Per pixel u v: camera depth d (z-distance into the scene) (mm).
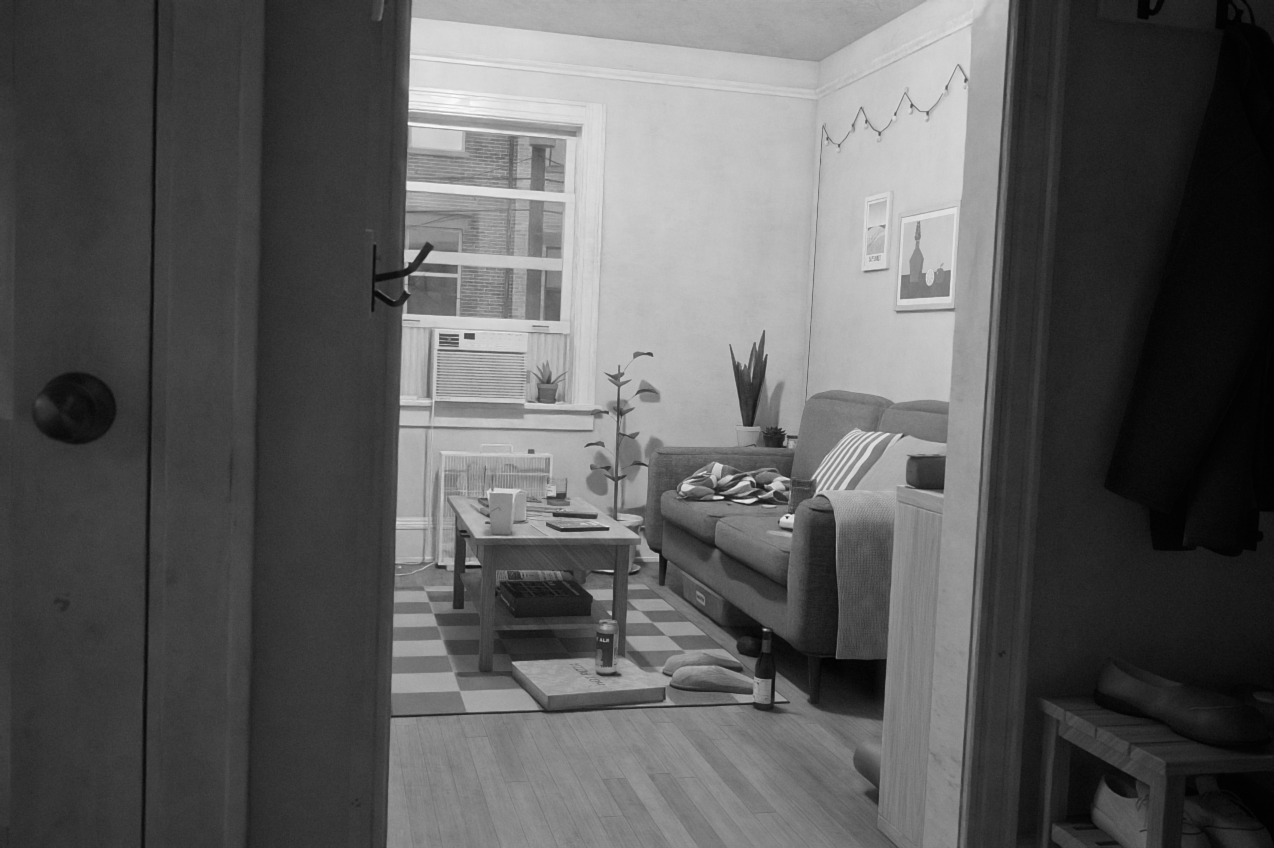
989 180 1991
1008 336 1978
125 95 1027
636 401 5662
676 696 3491
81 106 1019
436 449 5444
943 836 2084
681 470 5028
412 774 2793
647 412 5680
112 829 1069
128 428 1047
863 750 2788
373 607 1751
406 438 5407
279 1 1053
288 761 1103
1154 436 1953
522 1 4960
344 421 1093
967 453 2038
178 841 1068
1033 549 2012
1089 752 2093
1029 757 2063
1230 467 1919
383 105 1702
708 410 5755
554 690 3344
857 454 4212
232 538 1054
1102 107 2006
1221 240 1919
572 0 4915
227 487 1056
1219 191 1930
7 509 1029
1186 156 2053
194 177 1031
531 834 2481
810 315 5788
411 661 3745
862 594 3400
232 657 1060
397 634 4078
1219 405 1910
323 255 1078
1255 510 1965
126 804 1070
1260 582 2156
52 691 1048
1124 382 2055
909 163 4820
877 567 3408
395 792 2678
